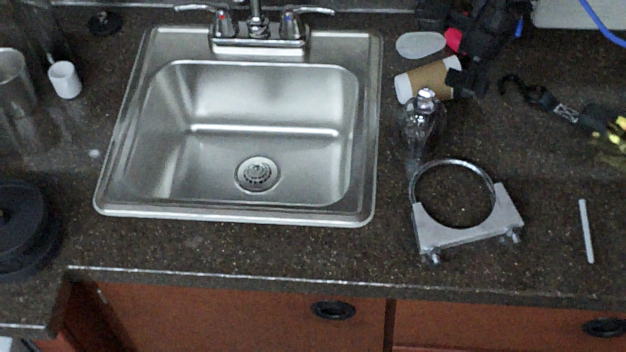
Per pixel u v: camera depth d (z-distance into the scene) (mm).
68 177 1120
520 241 1003
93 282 1134
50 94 1217
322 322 1129
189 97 1301
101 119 1182
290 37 1213
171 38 1274
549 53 1214
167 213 1070
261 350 1240
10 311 997
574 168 1084
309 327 1148
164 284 1047
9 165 1138
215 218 1063
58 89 1191
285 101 1288
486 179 1063
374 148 1119
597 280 981
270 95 1281
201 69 1251
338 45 1245
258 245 1036
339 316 1101
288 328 1158
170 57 1248
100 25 1291
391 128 1142
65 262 1036
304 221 1052
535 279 986
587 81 1176
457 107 1159
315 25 1278
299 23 1202
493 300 998
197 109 1322
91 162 1134
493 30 992
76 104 1202
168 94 1275
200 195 1267
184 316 1156
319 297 1061
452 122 1143
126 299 1124
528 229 1030
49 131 1173
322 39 1255
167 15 1311
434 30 1044
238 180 1281
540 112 1146
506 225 1013
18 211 1023
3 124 1186
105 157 1138
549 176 1078
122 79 1229
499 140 1119
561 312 1032
